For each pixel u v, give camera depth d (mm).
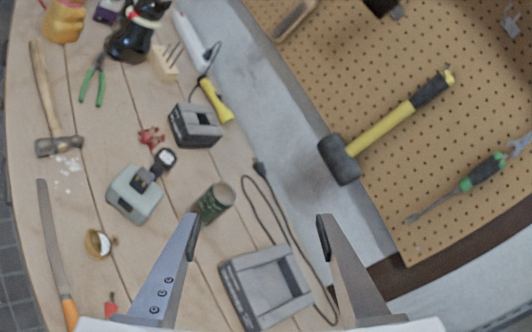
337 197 737
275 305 607
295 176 805
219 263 607
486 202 501
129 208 503
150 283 112
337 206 739
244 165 814
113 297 432
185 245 137
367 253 698
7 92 455
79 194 485
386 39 596
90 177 516
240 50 879
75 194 479
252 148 885
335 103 691
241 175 786
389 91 609
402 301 647
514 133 453
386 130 594
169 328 102
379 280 677
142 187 499
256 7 799
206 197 567
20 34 526
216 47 939
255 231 716
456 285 565
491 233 510
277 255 644
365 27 621
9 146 421
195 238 150
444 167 553
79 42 648
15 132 440
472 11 466
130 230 520
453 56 512
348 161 635
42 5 606
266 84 833
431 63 544
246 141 872
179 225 153
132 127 640
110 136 590
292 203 818
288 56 754
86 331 66
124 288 457
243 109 892
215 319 532
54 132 481
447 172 550
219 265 590
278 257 644
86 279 420
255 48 844
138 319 91
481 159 503
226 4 898
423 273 609
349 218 721
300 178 796
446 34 512
